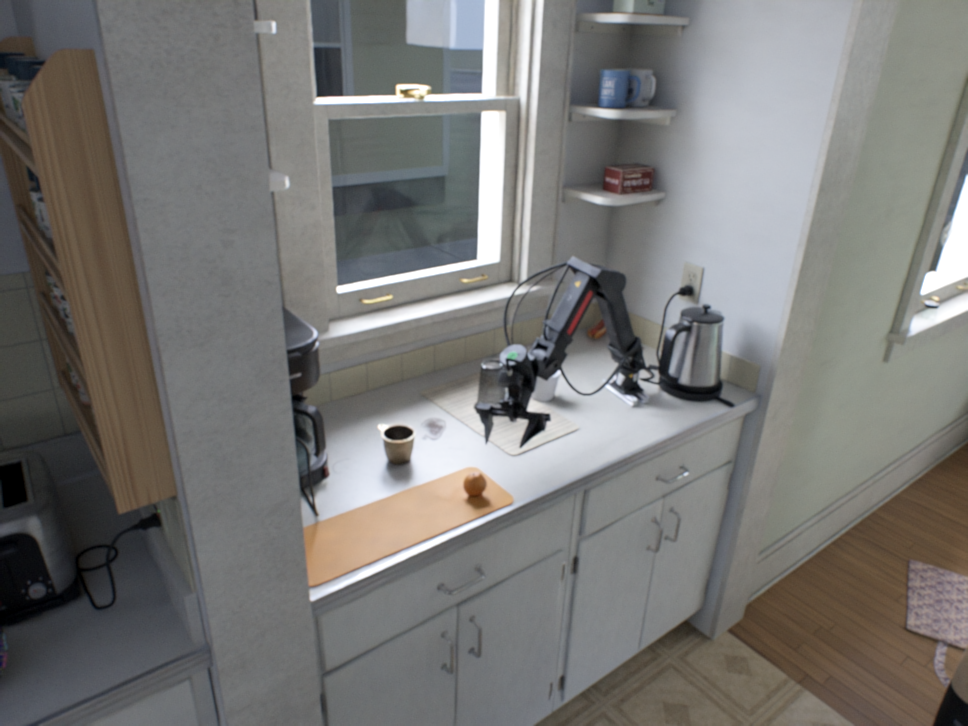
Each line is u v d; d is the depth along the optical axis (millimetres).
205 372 912
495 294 2027
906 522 2961
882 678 2225
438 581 1428
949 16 1917
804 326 1920
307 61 1477
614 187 2009
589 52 1960
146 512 1246
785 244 1804
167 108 775
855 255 2091
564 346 1634
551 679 1884
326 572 1263
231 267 883
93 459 1502
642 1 1820
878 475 2941
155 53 749
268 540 1070
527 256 2069
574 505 1654
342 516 1409
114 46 724
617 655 2049
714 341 1872
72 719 1003
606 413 1840
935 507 3066
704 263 2014
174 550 1125
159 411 949
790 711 2102
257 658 1142
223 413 948
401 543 1341
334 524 1385
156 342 870
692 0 1849
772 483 2171
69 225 805
